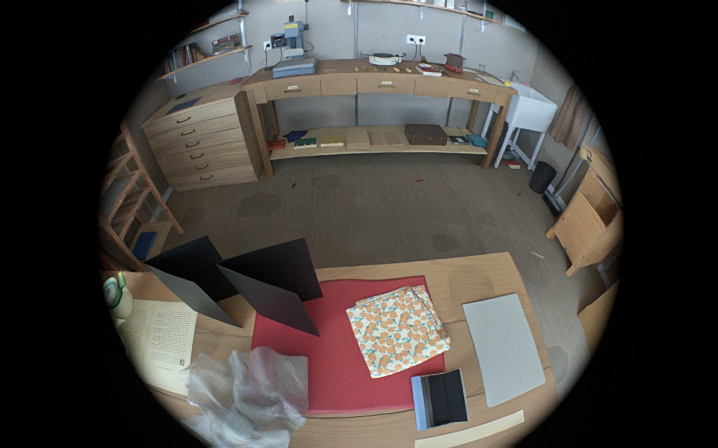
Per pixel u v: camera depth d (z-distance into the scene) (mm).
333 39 1745
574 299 1329
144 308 407
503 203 1967
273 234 1724
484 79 1672
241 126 1688
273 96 1597
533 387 317
